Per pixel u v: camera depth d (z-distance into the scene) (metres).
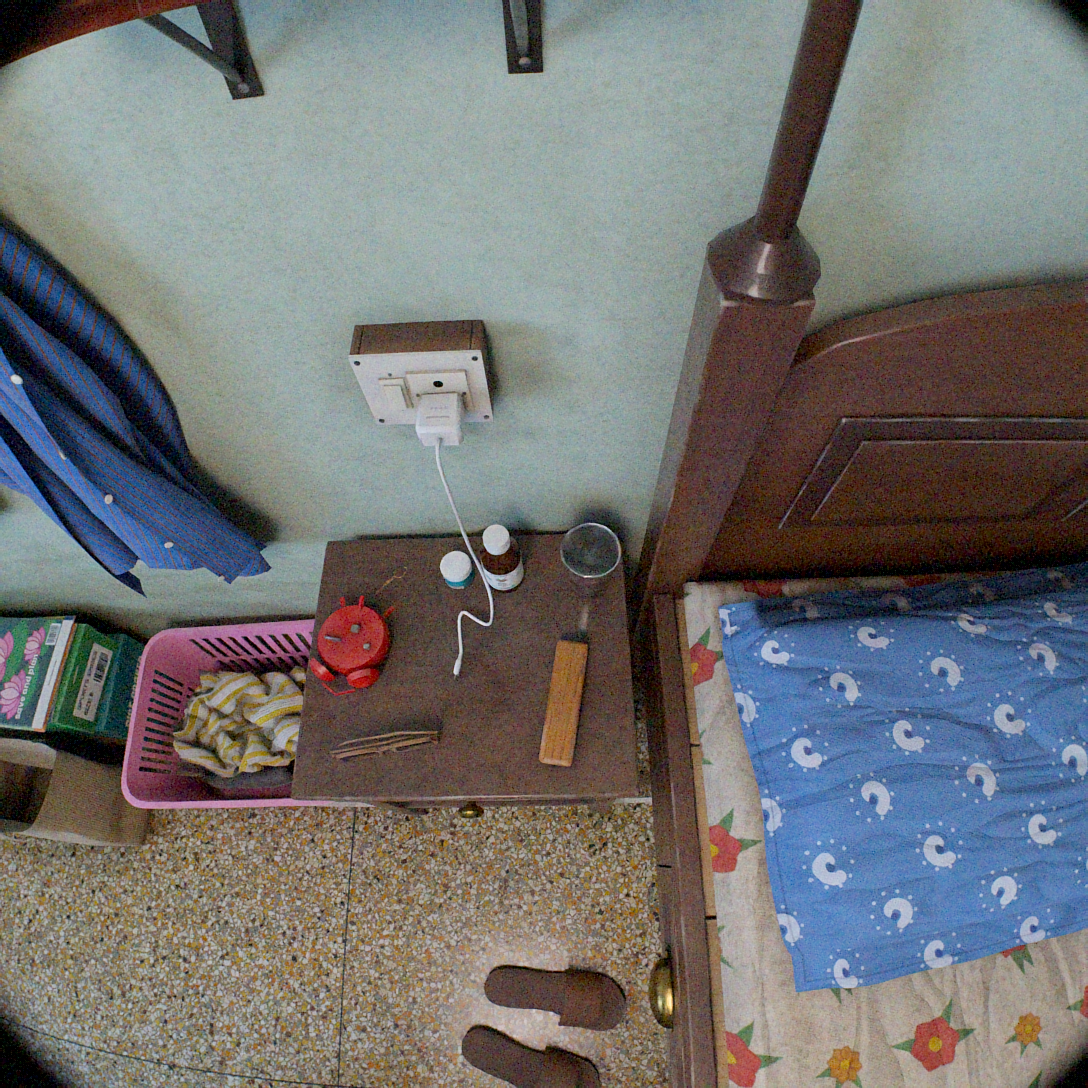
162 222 0.457
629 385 0.647
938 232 0.479
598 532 0.805
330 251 0.493
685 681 0.883
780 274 0.423
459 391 0.584
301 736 0.782
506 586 0.835
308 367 0.612
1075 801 0.608
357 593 0.868
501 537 0.758
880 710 0.675
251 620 1.247
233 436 0.707
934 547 0.853
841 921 0.607
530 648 0.827
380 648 0.796
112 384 0.596
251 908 1.195
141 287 0.511
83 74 0.347
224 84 0.369
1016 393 0.558
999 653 0.687
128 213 0.446
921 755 0.646
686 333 0.584
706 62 0.370
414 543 0.900
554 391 0.653
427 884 1.215
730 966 0.657
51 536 0.911
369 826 1.266
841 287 0.534
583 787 0.749
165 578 1.058
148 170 0.417
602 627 0.837
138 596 1.129
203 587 1.095
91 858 1.233
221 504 0.841
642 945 1.157
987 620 0.717
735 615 0.788
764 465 0.664
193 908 1.193
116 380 0.589
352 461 0.759
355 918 1.188
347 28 0.346
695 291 0.539
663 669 0.871
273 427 0.695
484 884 1.214
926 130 0.403
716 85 0.383
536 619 0.844
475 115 0.400
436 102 0.391
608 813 1.267
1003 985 0.609
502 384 0.642
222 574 0.798
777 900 0.641
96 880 1.213
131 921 1.179
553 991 1.113
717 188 0.451
